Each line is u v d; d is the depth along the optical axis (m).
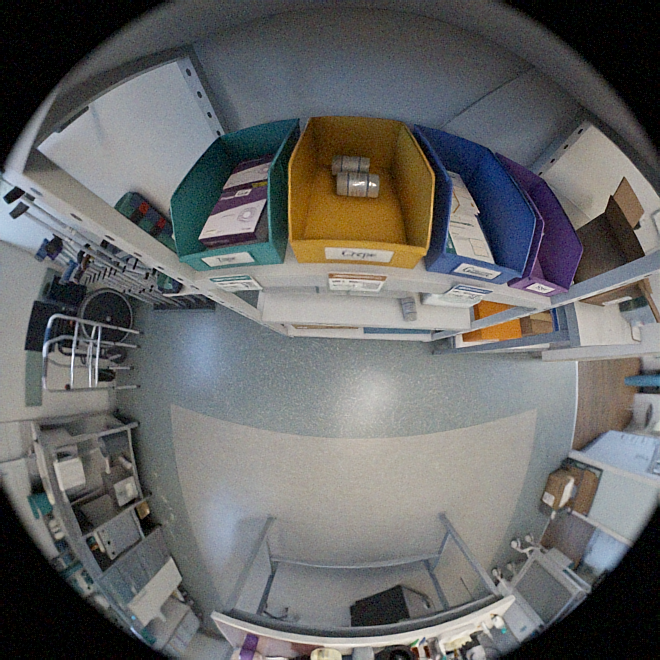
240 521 0.847
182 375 1.086
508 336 0.677
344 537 0.820
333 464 0.962
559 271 0.208
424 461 0.938
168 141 0.207
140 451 0.940
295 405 1.042
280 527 0.845
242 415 1.032
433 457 0.940
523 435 0.900
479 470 0.882
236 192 0.239
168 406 1.038
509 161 0.188
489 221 0.254
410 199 0.234
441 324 0.607
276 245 0.230
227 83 0.129
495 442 0.918
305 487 0.928
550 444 0.835
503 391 0.994
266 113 0.218
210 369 1.092
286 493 0.917
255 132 0.216
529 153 0.177
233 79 0.124
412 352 1.082
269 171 0.161
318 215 0.282
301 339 1.115
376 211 0.282
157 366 1.102
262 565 0.726
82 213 0.057
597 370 0.906
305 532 0.836
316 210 0.285
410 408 1.017
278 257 0.249
